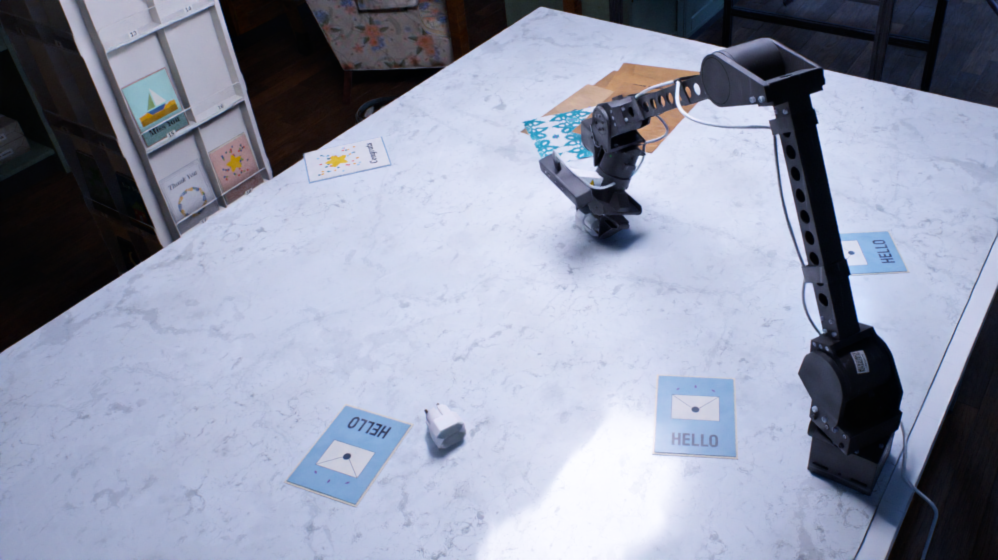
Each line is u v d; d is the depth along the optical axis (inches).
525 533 44.06
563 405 50.56
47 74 79.37
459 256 61.77
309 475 47.34
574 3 122.67
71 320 58.26
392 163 71.71
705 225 63.32
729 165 69.28
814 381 43.99
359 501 45.95
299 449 48.89
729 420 49.03
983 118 73.12
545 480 46.52
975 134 71.24
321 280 60.37
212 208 85.91
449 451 48.32
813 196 41.46
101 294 60.24
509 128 75.26
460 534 44.18
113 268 118.42
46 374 54.40
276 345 55.52
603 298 57.63
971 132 71.50
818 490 45.28
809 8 174.01
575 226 63.91
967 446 89.21
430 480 46.85
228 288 60.14
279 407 51.40
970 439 89.88
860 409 45.54
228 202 87.22
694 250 61.13
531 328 55.70
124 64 74.69
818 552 42.52
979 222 62.18
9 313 112.08
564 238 62.86
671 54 84.86
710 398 50.36
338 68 162.46
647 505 45.03
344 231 64.69
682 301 57.06
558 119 75.77
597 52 85.90
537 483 46.40
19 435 50.60
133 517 45.85
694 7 157.15
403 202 67.28
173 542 44.55
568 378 52.19
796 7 174.66
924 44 141.57
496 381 52.26
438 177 69.78
